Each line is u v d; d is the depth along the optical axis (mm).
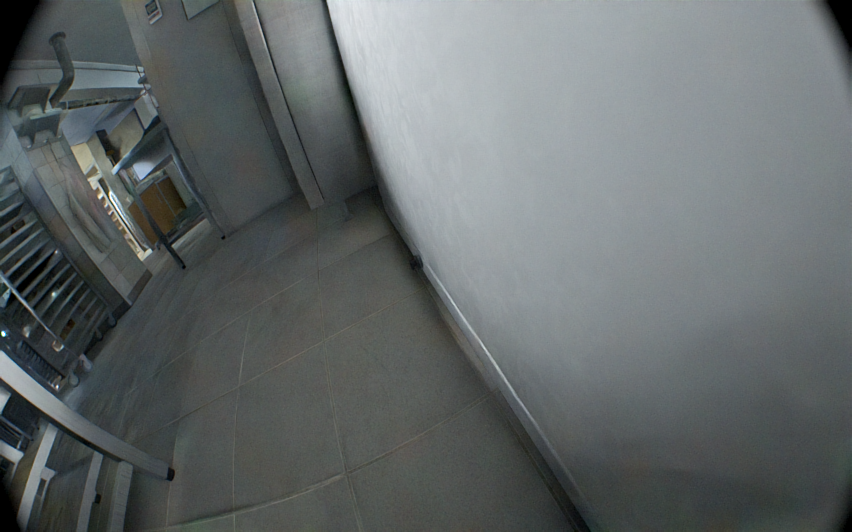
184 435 392
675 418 74
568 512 238
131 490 252
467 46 117
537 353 198
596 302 113
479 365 436
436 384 428
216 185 1129
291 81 558
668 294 69
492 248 208
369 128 519
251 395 467
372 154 625
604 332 113
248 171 1207
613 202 83
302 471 342
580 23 56
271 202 1392
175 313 840
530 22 74
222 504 286
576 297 128
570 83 75
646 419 93
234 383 497
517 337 227
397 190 495
